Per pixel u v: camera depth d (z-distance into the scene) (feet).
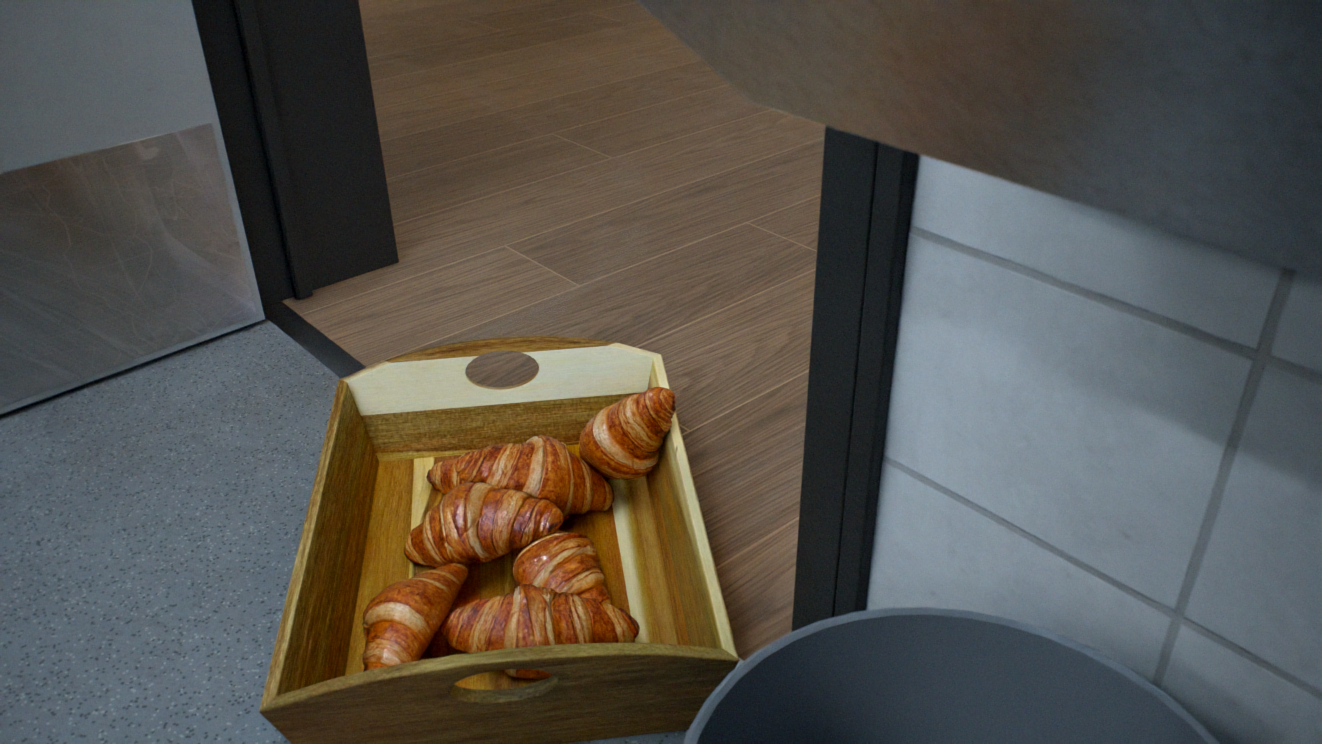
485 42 8.777
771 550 3.400
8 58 3.666
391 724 2.586
